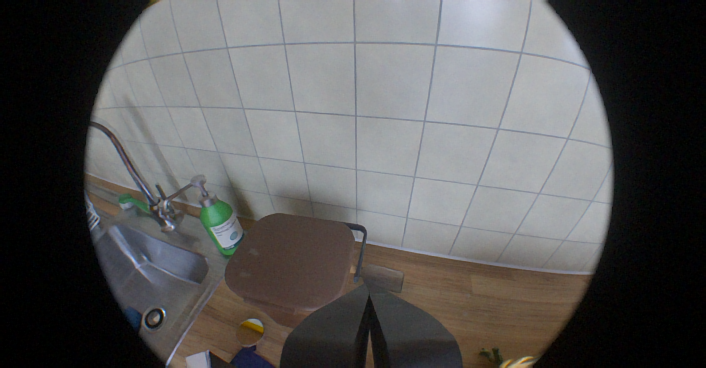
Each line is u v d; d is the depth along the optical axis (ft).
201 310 1.293
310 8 0.885
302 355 0.186
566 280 1.329
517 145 0.995
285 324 1.186
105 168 2.267
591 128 0.840
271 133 1.325
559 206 1.109
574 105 0.818
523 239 1.306
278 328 1.227
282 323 1.186
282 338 1.183
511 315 1.211
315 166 1.389
